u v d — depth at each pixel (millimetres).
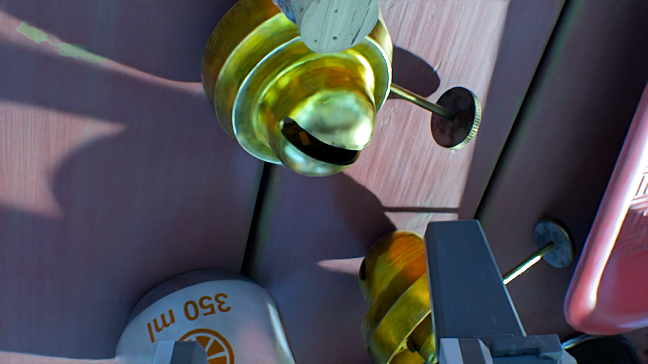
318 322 465
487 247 398
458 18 363
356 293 459
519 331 378
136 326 396
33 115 329
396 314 400
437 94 386
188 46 331
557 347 347
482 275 390
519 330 378
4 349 403
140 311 399
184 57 333
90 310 405
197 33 328
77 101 331
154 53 328
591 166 453
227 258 411
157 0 314
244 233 405
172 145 358
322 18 196
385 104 381
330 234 423
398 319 399
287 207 402
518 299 510
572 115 423
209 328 385
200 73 340
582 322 494
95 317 409
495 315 381
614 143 447
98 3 308
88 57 320
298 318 457
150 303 398
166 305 393
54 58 316
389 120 387
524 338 348
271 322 400
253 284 408
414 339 415
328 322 467
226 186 382
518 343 346
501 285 389
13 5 298
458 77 384
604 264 468
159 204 377
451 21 363
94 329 414
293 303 448
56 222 365
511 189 444
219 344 382
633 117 438
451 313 379
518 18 373
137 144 352
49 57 315
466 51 376
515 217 460
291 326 459
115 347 427
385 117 385
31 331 401
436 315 381
